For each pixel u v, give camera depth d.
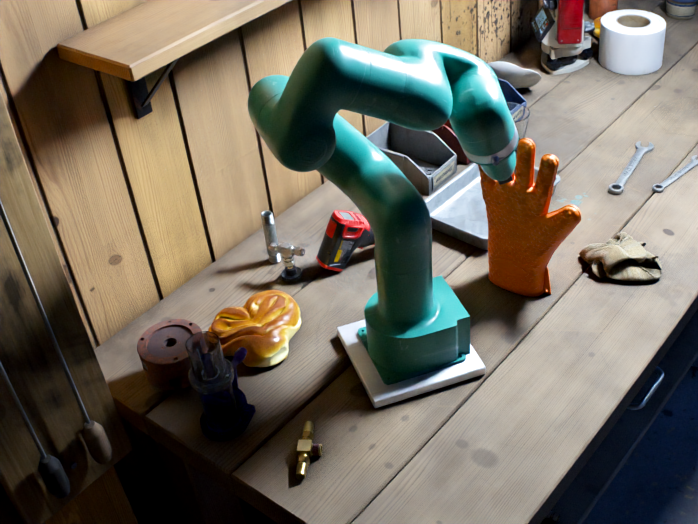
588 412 1.226
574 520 1.764
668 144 1.755
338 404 1.283
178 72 1.363
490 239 1.422
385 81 1.012
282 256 1.491
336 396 1.296
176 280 1.533
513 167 1.203
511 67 1.863
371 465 1.190
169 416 1.294
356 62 0.992
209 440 1.251
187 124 1.419
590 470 1.858
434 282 1.333
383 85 1.012
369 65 1.001
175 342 1.318
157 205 1.434
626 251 1.434
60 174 1.260
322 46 0.986
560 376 1.285
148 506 1.694
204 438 1.254
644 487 2.133
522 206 1.337
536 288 1.417
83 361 1.207
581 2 1.887
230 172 1.540
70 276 1.345
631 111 1.870
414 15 1.794
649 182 1.654
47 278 1.106
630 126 1.821
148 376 1.304
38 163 1.222
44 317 1.093
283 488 1.173
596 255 1.445
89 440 1.225
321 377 1.330
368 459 1.199
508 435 1.208
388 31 1.744
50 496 1.246
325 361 1.356
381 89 1.013
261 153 1.587
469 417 1.241
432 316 1.269
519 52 2.140
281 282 1.516
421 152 1.763
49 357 1.155
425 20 1.831
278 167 1.635
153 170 1.399
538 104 1.925
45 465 1.176
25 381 1.136
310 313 1.446
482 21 2.009
